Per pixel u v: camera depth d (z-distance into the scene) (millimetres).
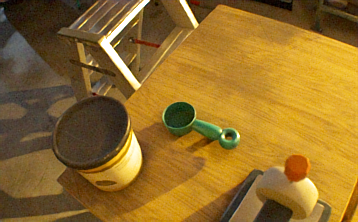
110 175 403
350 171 396
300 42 573
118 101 415
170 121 509
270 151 444
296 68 534
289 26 608
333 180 394
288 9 1977
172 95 548
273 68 544
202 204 414
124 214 425
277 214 276
